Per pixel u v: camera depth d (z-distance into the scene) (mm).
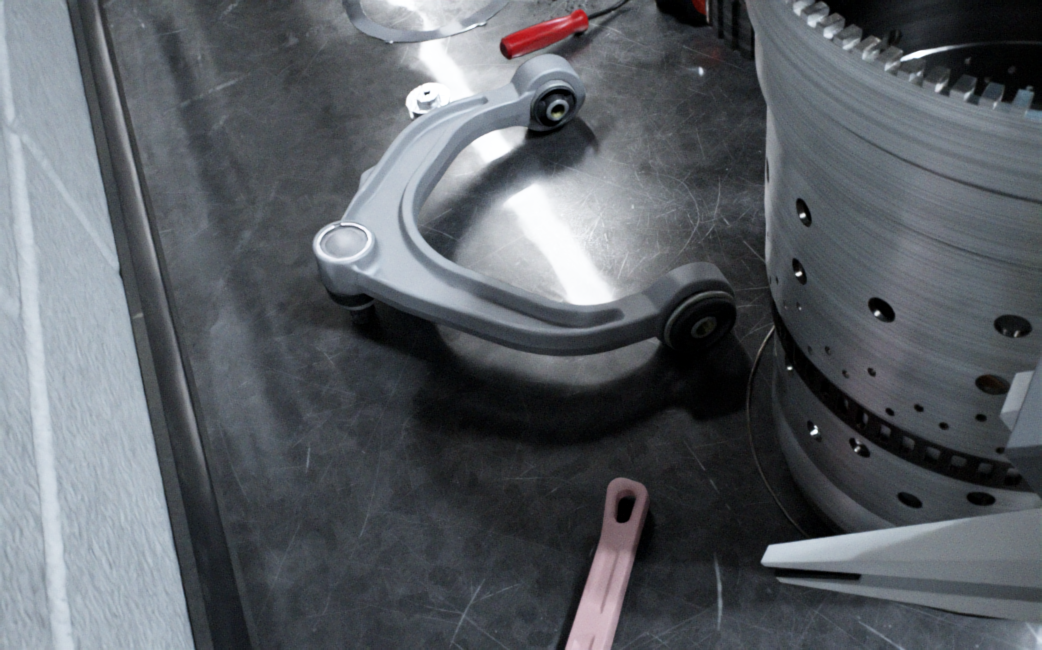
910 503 514
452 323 697
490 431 698
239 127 966
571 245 796
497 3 1023
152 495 598
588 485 659
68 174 732
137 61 1069
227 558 657
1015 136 298
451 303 690
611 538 615
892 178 349
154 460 635
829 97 344
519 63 956
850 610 579
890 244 380
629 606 603
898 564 255
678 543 623
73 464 495
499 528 650
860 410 477
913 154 327
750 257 758
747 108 863
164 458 637
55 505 454
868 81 323
